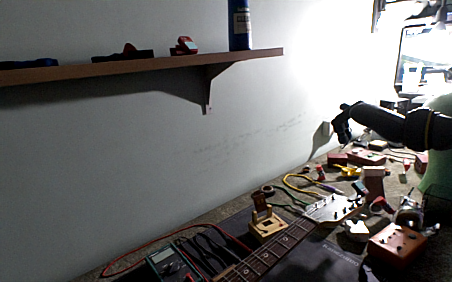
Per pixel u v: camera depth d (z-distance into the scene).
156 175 0.711
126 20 0.577
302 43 0.964
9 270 0.547
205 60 0.508
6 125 0.490
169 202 0.758
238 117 0.850
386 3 1.194
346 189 0.912
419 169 0.974
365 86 1.351
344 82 1.212
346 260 0.608
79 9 0.519
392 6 1.335
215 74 0.693
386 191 0.878
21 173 0.521
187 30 0.671
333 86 1.161
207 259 0.649
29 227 0.551
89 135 0.583
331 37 1.068
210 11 0.700
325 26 1.026
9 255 0.540
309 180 0.997
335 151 1.246
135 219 0.702
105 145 0.610
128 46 0.465
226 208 0.864
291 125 1.035
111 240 0.673
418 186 0.876
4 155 0.498
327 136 1.227
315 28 0.991
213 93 0.767
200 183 0.814
